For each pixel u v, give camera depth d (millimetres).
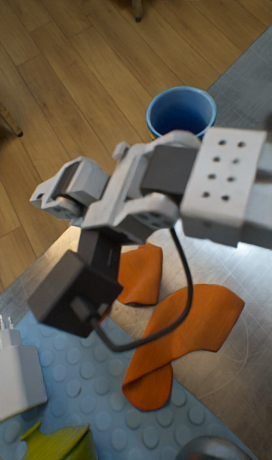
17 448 329
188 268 184
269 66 484
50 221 1450
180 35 1800
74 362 352
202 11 1844
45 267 408
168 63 1732
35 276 405
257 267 368
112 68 1780
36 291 180
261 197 138
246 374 328
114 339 355
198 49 1738
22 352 323
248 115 455
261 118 450
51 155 1602
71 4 2041
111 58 1812
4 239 1447
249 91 472
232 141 147
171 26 1839
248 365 331
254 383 324
